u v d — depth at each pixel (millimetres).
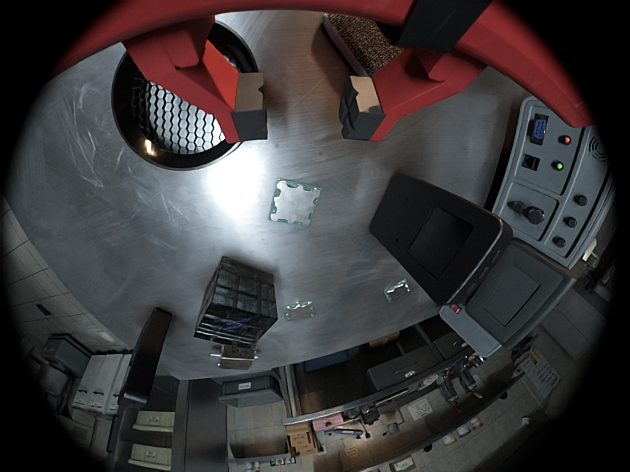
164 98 89
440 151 165
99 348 1497
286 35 93
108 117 89
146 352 150
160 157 103
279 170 147
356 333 333
